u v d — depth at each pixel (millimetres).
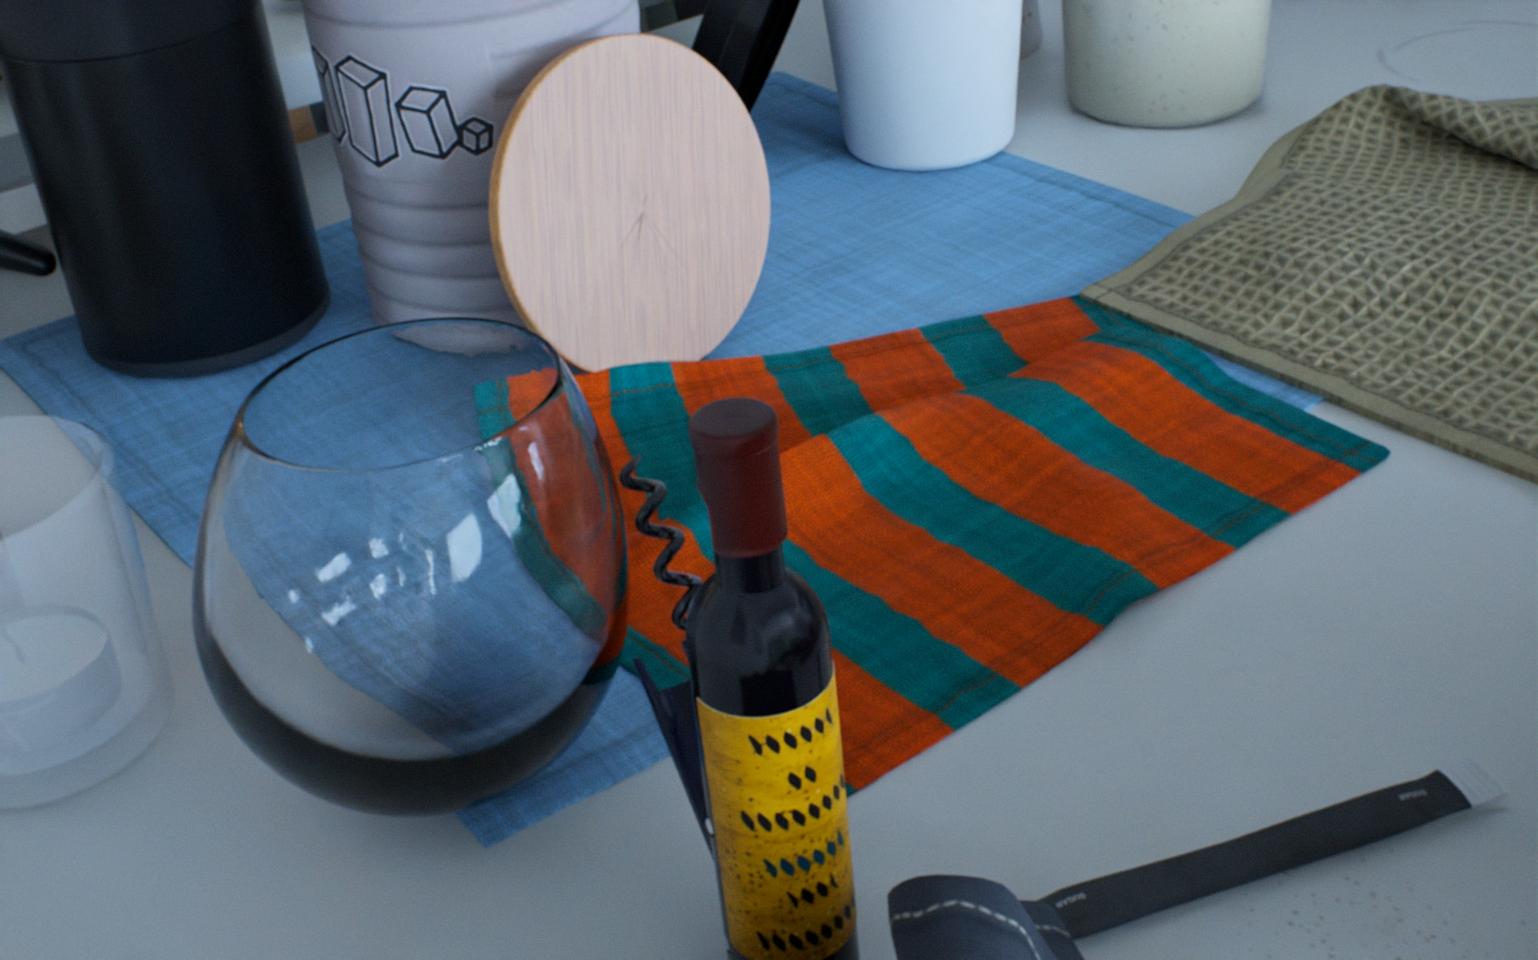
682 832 401
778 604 313
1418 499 484
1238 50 699
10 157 668
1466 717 410
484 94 545
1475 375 528
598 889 388
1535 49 749
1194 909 368
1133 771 404
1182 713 419
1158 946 361
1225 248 595
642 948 373
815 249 645
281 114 593
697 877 388
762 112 763
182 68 554
